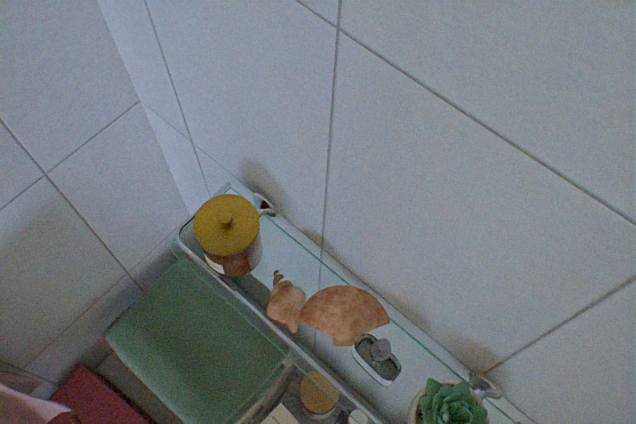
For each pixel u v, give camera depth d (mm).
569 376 521
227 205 679
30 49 650
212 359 1102
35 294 950
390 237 576
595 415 541
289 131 564
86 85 749
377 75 399
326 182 589
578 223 364
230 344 1115
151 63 703
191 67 623
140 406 1269
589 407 538
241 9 464
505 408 697
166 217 1133
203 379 1081
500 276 479
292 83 491
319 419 1254
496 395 660
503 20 294
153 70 716
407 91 388
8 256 838
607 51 266
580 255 386
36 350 1063
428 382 609
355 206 581
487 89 335
